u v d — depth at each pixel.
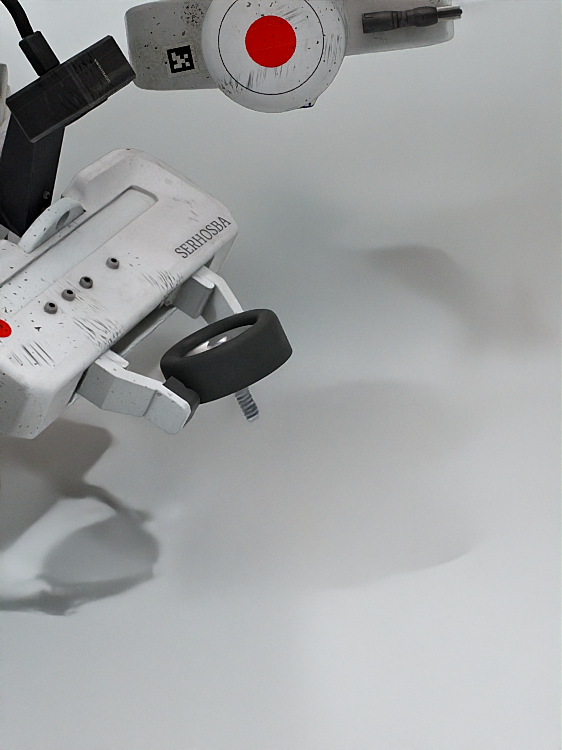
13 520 1.010
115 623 0.932
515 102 1.454
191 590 0.951
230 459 1.051
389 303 1.194
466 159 1.370
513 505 1.002
